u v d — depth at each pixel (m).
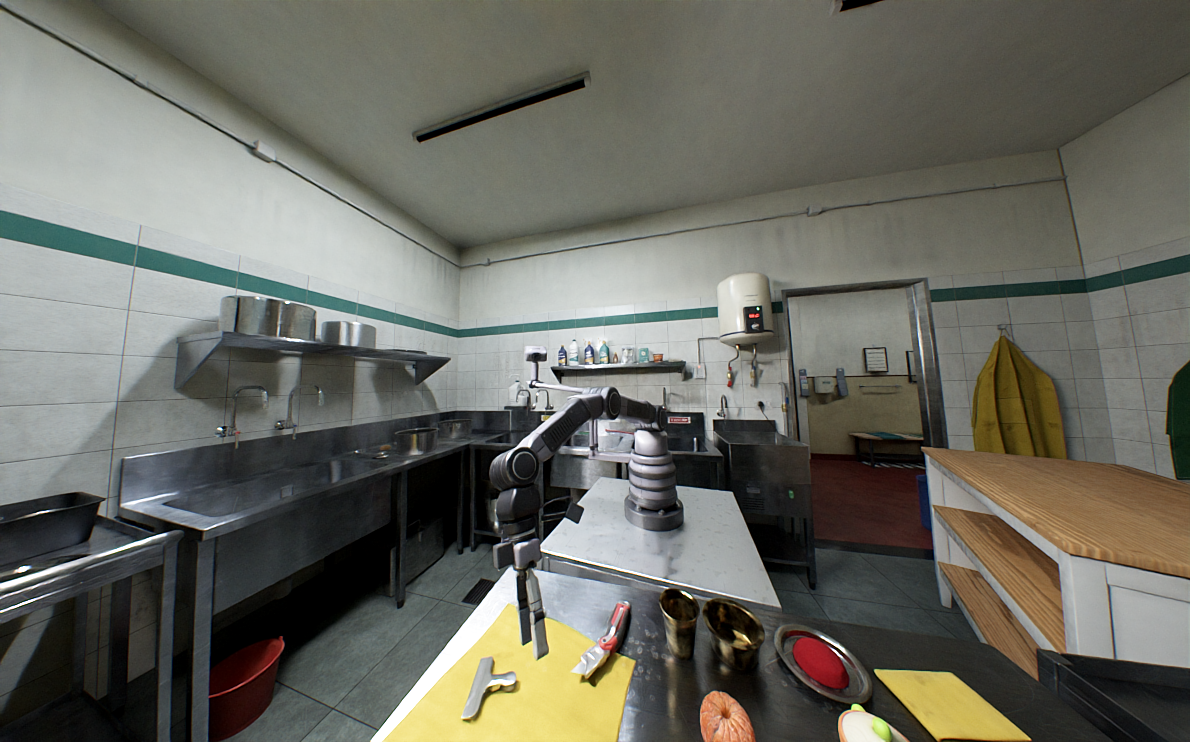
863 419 3.998
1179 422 1.323
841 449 4.046
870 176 2.021
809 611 1.413
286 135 1.549
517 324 2.750
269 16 1.045
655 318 2.382
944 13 1.073
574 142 1.712
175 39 1.086
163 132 1.123
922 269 1.897
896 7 1.062
